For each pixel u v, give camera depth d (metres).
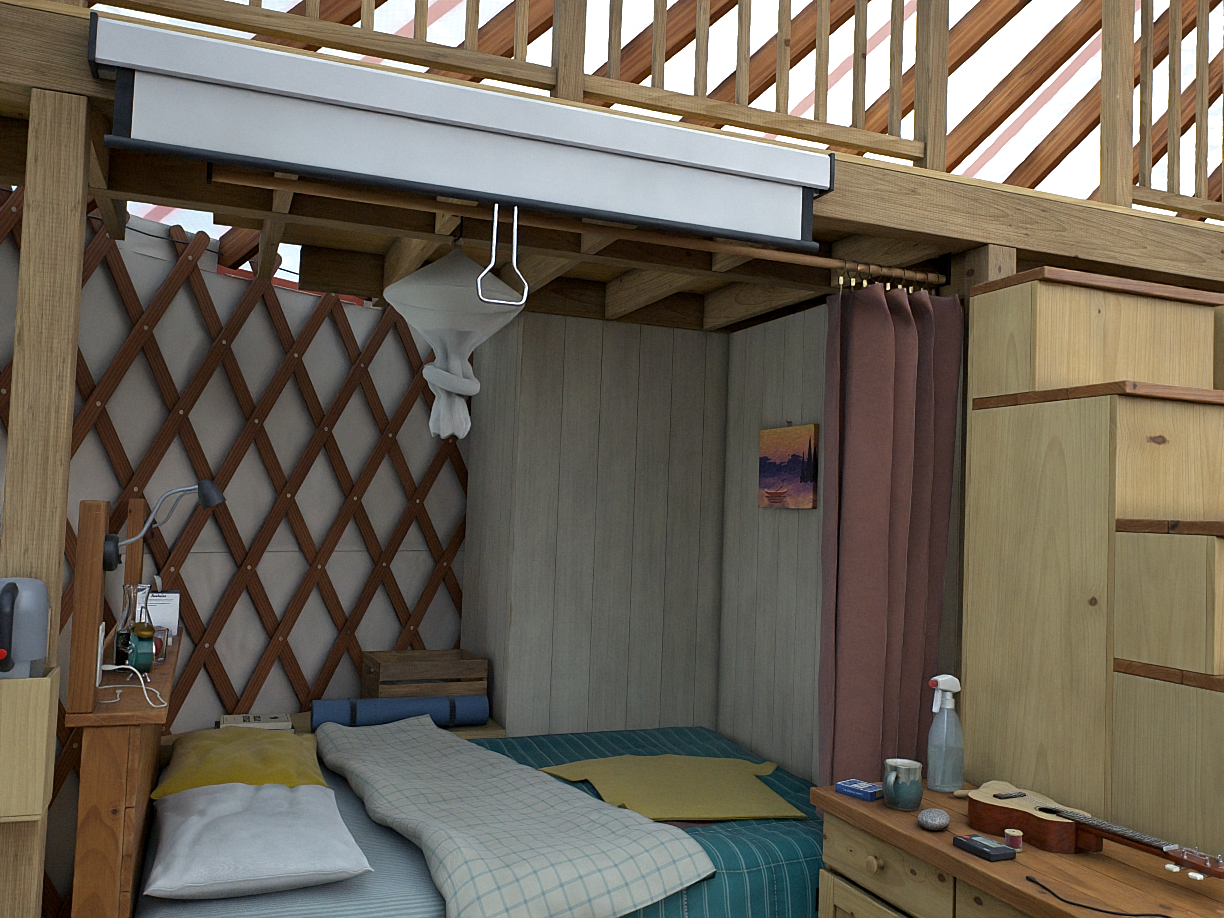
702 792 2.939
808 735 3.366
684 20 3.086
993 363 2.458
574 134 2.113
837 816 2.232
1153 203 2.930
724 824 2.704
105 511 1.959
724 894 2.386
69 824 3.157
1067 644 2.202
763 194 2.289
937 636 2.623
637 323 3.899
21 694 1.668
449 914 2.153
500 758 3.096
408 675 3.683
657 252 2.960
